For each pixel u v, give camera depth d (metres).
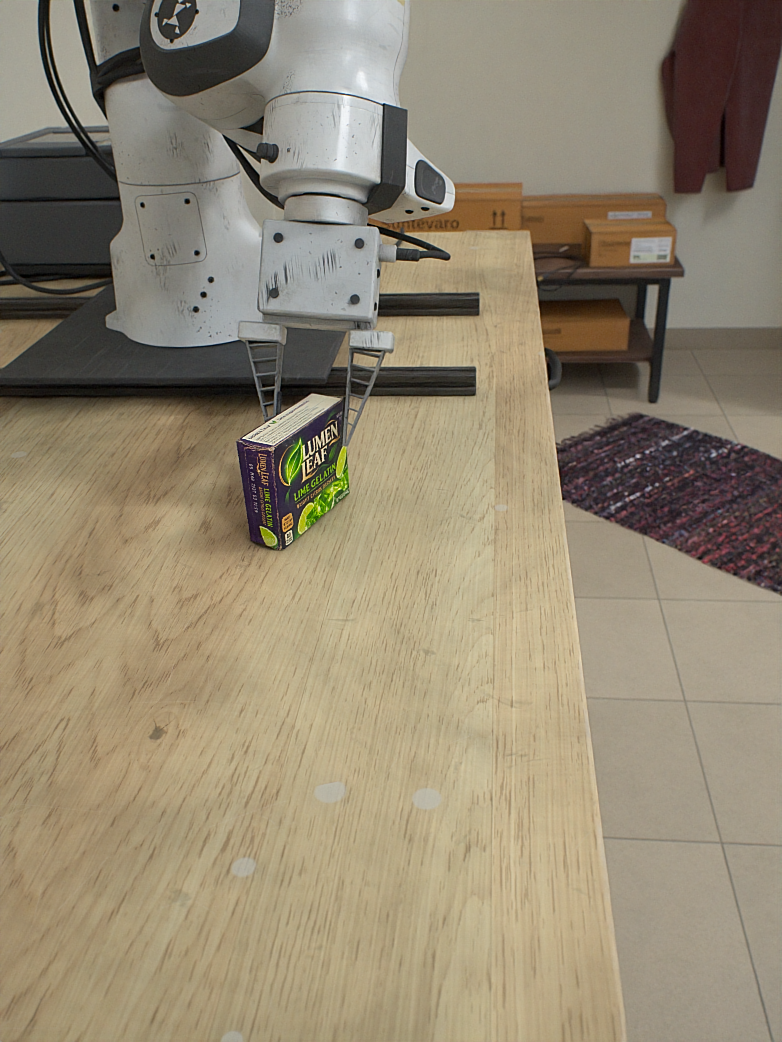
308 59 0.581
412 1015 0.334
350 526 0.637
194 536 0.633
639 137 3.042
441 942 0.359
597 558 2.181
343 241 0.602
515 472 0.698
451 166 3.137
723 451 2.628
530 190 3.151
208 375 0.821
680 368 3.205
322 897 0.379
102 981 0.350
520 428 0.766
